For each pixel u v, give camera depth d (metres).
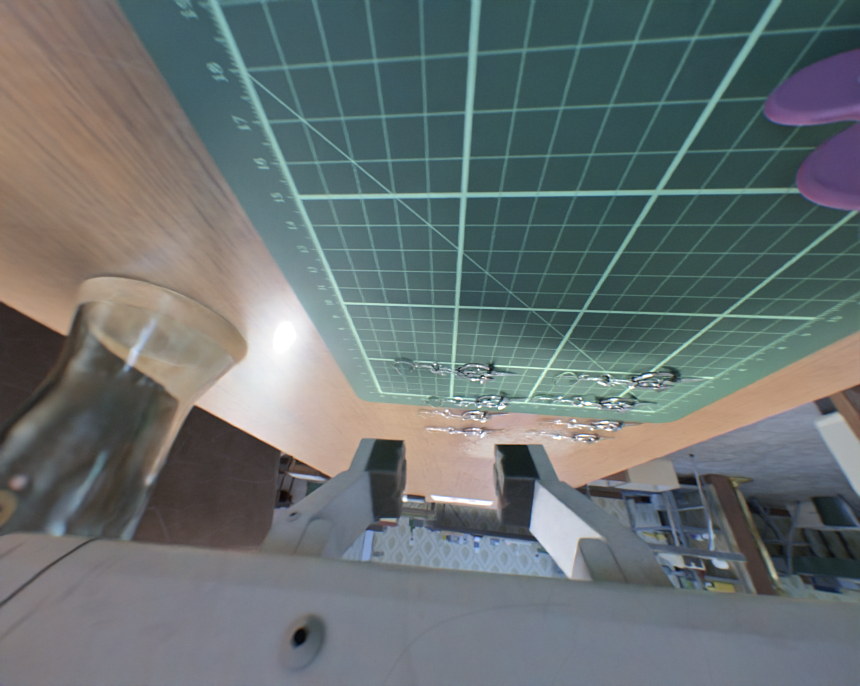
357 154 0.079
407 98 0.067
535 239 0.095
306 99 0.070
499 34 0.057
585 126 0.068
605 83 0.062
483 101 0.066
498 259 0.103
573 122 0.068
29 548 0.058
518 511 0.085
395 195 0.087
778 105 0.055
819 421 1.316
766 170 0.072
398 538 4.388
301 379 0.216
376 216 0.094
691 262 0.095
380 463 0.088
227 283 0.133
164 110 0.077
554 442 0.278
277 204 0.094
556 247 0.096
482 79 0.063
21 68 0.072
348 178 0.084
